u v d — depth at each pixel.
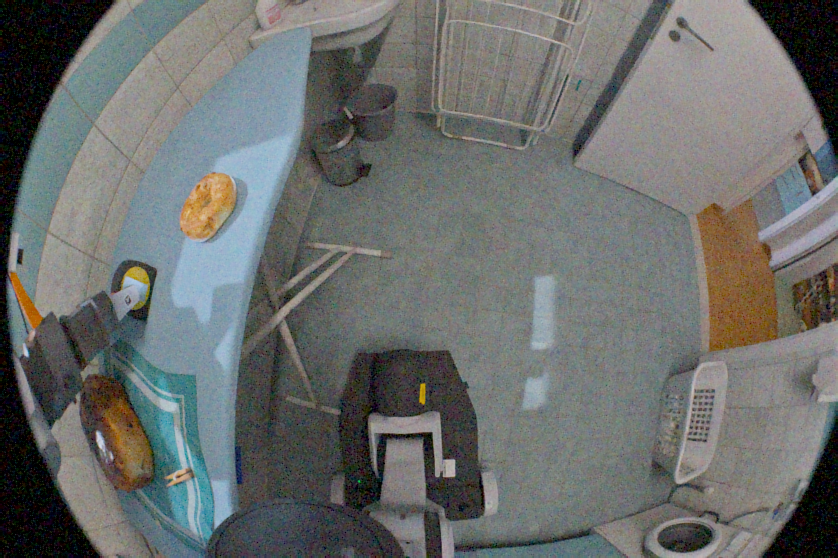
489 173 1.294
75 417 0.126
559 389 1.074
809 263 0.678
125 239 0.266
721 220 1.329
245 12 0.377
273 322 0.577
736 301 1.181
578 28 0.678
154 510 0.164
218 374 0.231
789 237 0.927
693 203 1.161
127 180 0.285
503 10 0.702
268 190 0.279
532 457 1.006
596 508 0.925
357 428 0.873
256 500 0.829
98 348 0.126
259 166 0.287
